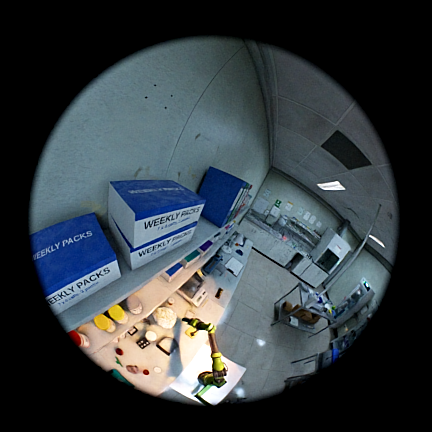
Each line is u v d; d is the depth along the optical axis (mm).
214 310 880
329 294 2672
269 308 1963
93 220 187
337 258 2552
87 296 105
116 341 258
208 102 320
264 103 642
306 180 2618
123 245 218
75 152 97
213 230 583
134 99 136
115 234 241
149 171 343
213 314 838
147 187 274
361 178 577
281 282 2910
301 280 3306
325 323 1495
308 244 3536
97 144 142
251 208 4222
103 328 141
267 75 336
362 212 1073
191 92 236
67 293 56
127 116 160
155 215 216
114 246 255
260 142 1178
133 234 186
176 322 657
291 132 1056
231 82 289
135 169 291
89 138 112
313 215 3280
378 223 604
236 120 548
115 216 219
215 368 249
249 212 4270
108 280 163
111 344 231
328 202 2760
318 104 333
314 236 3381
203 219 641
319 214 3156
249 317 1673
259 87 432
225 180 560
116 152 204
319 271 2839
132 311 297
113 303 141
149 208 197
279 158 2423
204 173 643
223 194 581
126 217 186
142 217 187
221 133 531
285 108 669
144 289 449
